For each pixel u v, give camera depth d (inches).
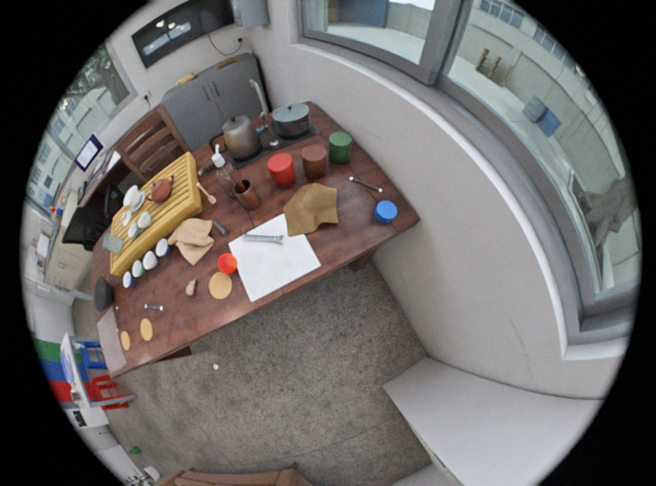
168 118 24.01
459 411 17.17
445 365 32.14
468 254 17.70
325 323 45.27
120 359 15.07
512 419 8.68
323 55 18.62
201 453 29.02
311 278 20.08
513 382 13.68
